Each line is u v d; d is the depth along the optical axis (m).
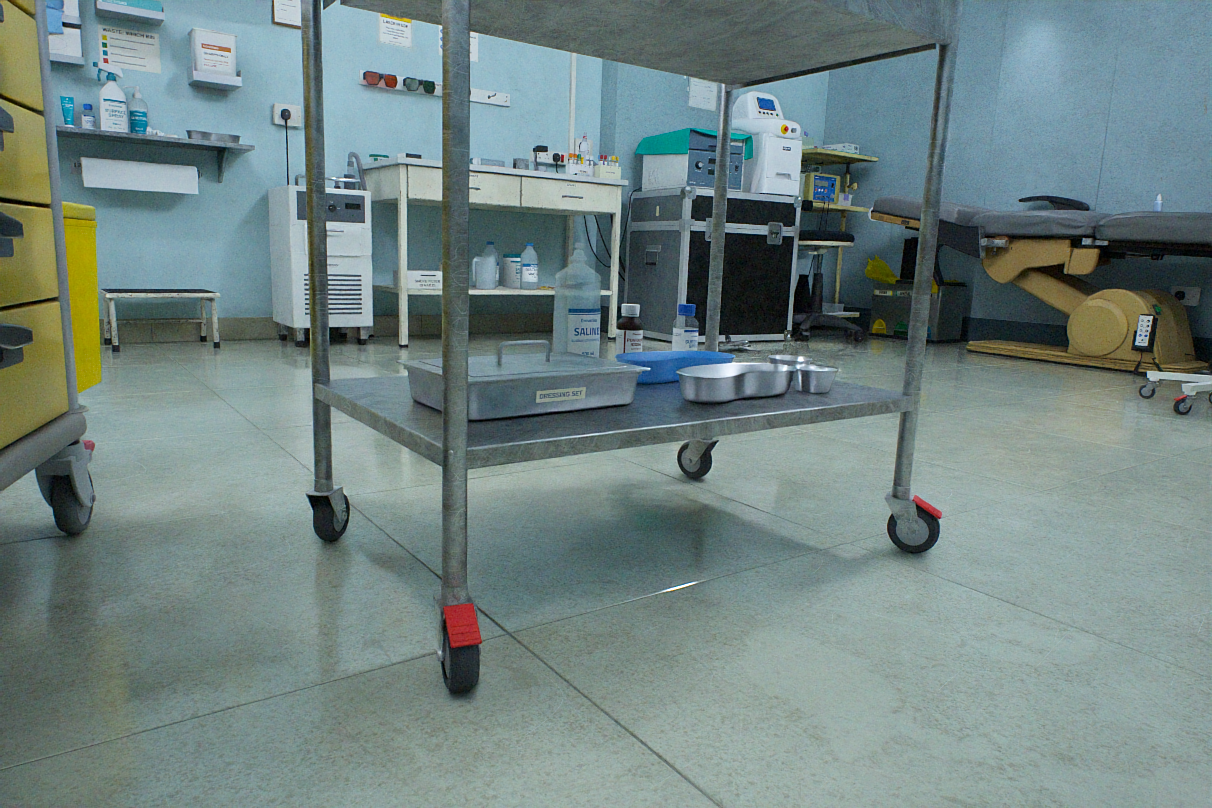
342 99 3.695
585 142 4.092
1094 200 4.177
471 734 0.728
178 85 3.318
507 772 0.676
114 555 1.108
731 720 0.764
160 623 0.917
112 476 1.474
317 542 1.184
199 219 3.444
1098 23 4.100
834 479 1.633
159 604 0.964
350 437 1.842
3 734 0.703
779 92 5.233
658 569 1.128
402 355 3.283
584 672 0.842
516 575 1.090
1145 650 0.938
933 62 4.843
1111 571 1.183
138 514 1.276
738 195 4.095
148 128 3.152
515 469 1.620
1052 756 0.726
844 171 5.421
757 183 4.203
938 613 1.017
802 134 5.416
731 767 0.694
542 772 0.678
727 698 0.802
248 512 1.304
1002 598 1.072
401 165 3.402
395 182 3.463
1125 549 1.280
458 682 0.766
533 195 3.777
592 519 1.332
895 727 0.763
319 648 0.873
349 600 0.994
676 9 0.995
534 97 4.244
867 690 0.827
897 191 5.106
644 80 4.441
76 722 0.725
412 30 3.824
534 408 0.939
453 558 0.790
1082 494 1.590
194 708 0.753
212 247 3.491
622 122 4.405
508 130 4.191
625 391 1.016
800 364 1.229
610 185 4.012
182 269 3.439
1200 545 1.312
